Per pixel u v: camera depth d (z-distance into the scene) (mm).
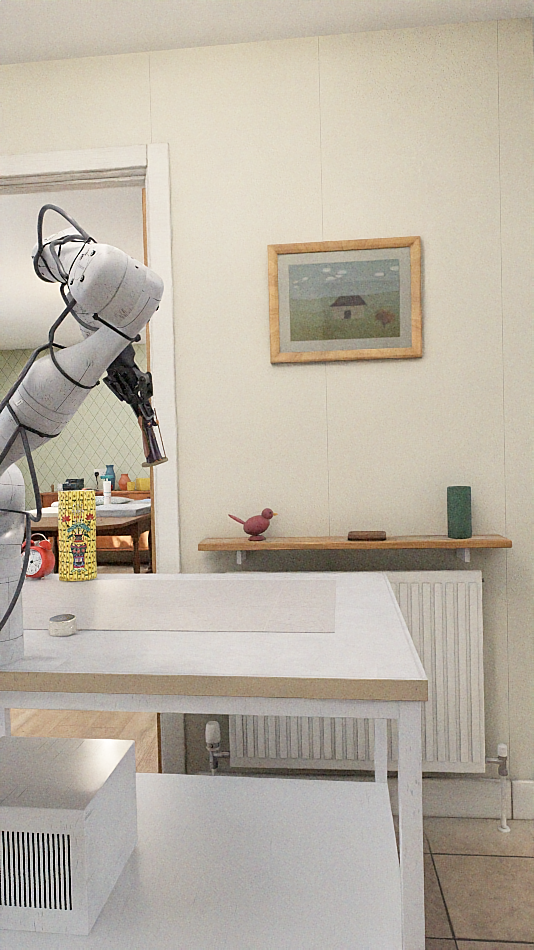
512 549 1858
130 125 1943
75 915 1152
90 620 1256
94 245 817
